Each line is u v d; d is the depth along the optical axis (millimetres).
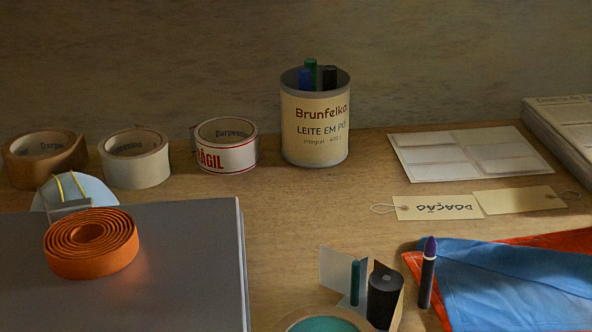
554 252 717
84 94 966
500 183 868
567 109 975
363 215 804
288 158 918
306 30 956
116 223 648
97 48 931
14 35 907
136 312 574
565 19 999
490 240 758
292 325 567
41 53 925
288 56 974
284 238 764
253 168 907
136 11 910
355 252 740
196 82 978
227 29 940
